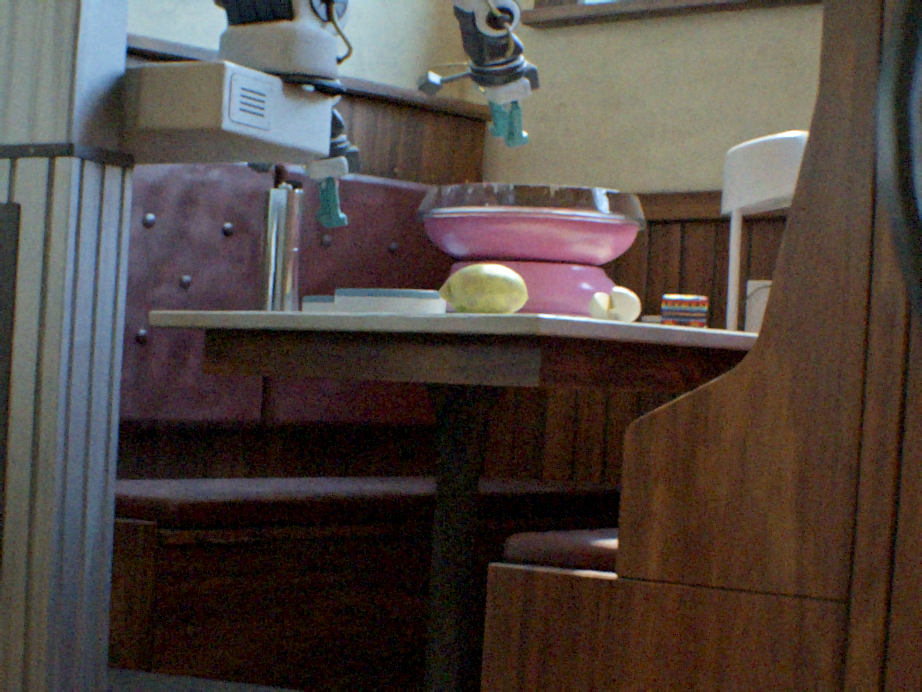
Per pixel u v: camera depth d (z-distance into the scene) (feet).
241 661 8.446
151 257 9.463
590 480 11.165
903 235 1.259
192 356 9.711
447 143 11.330
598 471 11.130
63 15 6.017
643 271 10.940
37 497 6.016
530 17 11.280
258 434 10.367
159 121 6.183
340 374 7.629
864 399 5.902
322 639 8.817
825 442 5.983
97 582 6.248
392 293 7.523
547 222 7.966
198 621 8.241
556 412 11.321
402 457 11.234
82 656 6.196
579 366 7.186
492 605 6.809
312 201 10.258
